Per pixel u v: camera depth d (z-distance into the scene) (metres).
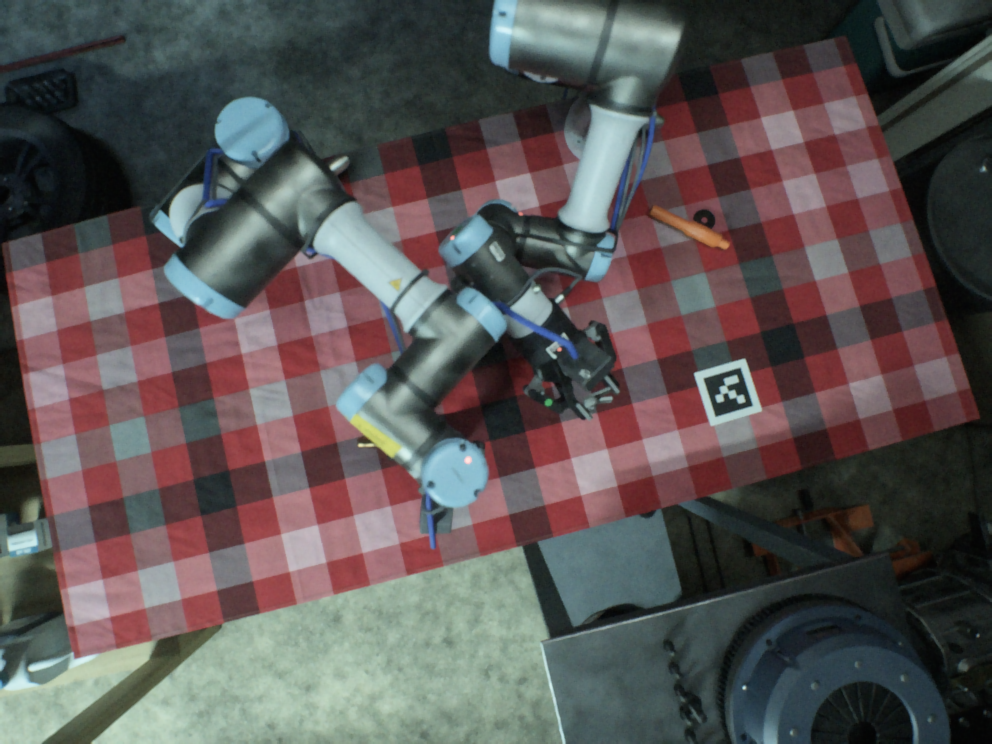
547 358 0.496
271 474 0.689
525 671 1.361
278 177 0.367
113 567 0.677
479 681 1.359
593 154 0.436
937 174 0.805
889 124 1.173
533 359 0.505
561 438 0.693
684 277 0.714
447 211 0.723
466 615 1.375
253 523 0.683
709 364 0.703
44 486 0.687
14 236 1.475
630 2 0.351
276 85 1.519
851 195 0.726
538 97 1.514
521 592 1.381
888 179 0.728
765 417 0.696
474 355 0.407
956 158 0.825
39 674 0.968
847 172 0.729
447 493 0.379
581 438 0.693
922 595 0.880
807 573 0.558
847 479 1.409
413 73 1.522
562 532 0.682
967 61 0.967
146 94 1.517
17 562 1.194
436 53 1.528
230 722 1.348
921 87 1.079
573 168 0.729
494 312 0.400
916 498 1.403
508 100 1.513
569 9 0.353
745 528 0.800
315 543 0.680
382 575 0.676
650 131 0.494
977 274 0.806
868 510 1.314
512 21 0.361
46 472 0.689
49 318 0.709
